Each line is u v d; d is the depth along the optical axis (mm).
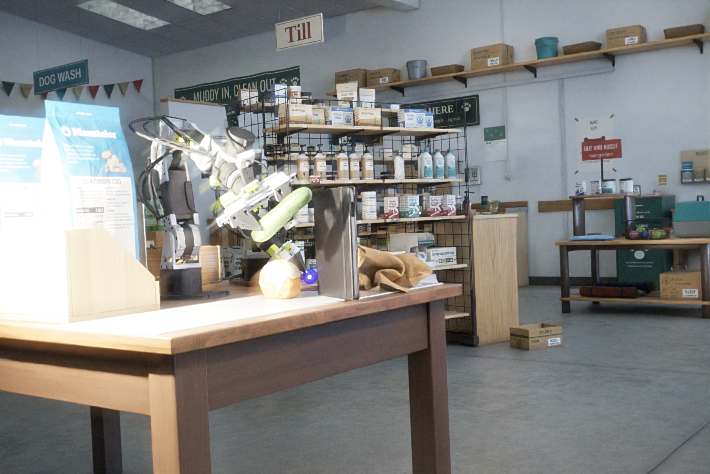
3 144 1884
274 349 1665
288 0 10628
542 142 9455
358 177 4990
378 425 3557
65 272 1655
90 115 1797
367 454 3135
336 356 1823
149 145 13350
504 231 5642
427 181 5262
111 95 12786
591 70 9043
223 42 12433
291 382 1704
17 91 11542
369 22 10816
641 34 8524
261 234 1795
